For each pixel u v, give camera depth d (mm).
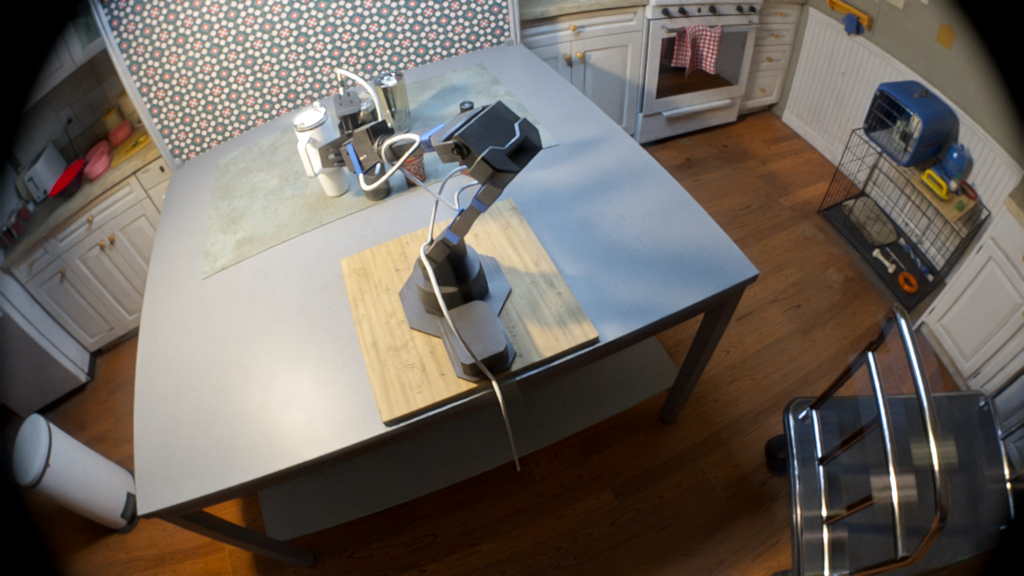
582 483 1496
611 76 2046
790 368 1666
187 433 781
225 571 1314
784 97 2557
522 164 558
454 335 802
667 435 1567
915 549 572
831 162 2406
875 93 1476
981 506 935
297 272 1005
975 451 1057
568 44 1828
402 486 1291
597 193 1081
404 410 786
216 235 1112
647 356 1487
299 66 1356
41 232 1202
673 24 1854
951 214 1361
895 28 1507
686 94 2235
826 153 2418
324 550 1386
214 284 1009
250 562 1344
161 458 747
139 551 1316
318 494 1278
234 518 1441
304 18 1229
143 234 1572
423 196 1115
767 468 1453
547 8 1628
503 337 794
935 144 1432
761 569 1249
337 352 876
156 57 1043
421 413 795
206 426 790
